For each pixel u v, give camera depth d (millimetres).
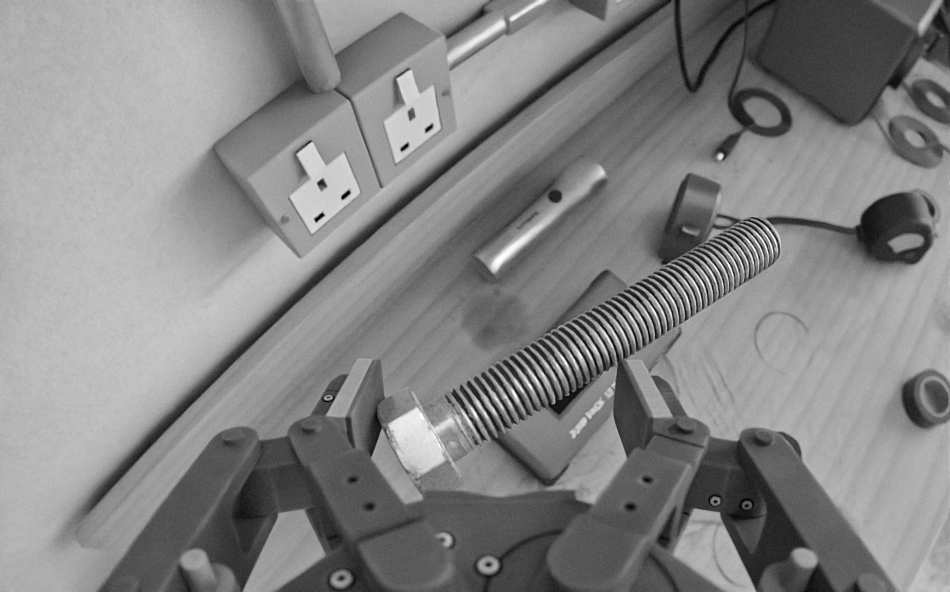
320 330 425
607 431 437
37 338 242
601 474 424
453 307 480
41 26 156
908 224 433
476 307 479
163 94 224
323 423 125
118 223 249
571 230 510
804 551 86
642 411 137
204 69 234
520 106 499
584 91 505
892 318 475
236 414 401
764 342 466
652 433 133
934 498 407
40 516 314
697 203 440
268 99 279
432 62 306
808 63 538
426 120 341
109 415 325
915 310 478
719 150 534
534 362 160
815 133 564
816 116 575
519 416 162
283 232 306
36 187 197
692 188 443
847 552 85
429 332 471
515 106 493
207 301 344
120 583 72
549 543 92
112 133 215
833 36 491
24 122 175
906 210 437
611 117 566
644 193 527
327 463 102
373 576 74
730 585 388
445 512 99
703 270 174
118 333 293
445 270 494
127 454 364
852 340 466
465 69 399
